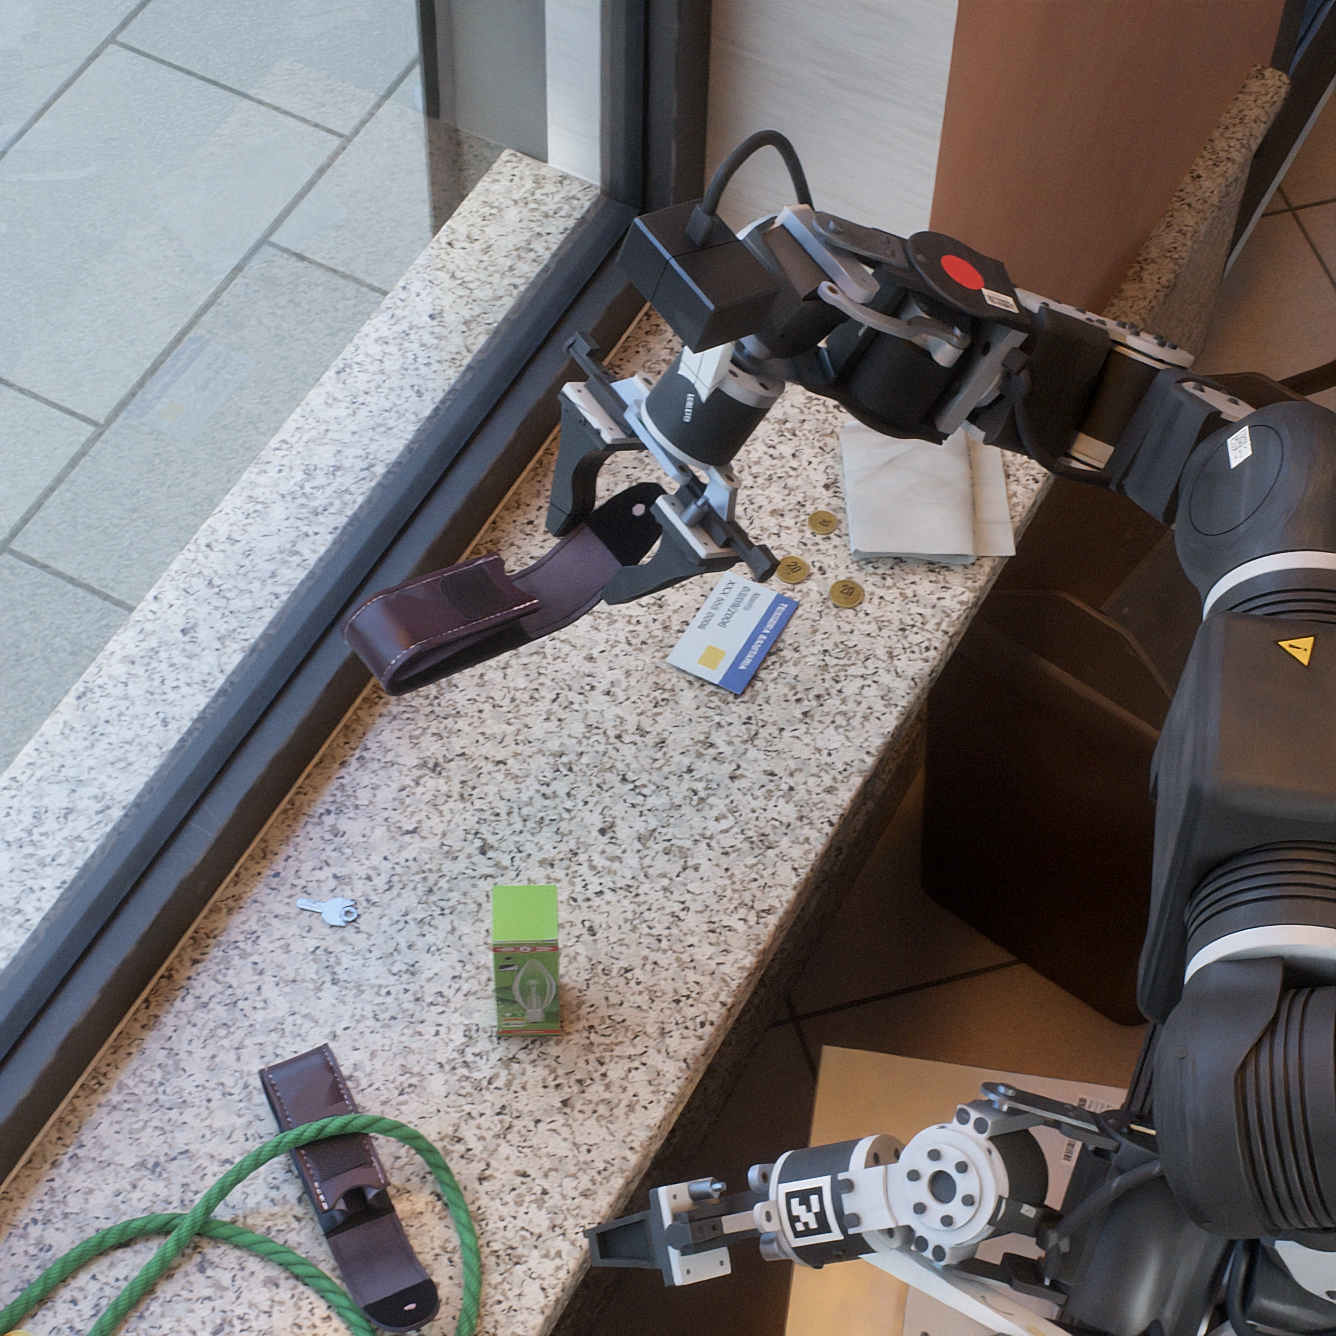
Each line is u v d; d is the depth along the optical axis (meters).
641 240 1.396
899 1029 2.561
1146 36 2.357
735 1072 2.498
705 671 1.852
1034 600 2.191
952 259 1.504
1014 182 2.143
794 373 1.517
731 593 1.891
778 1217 1.394
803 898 1.783
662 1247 1.370
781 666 1.860
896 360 1.504
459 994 1.720
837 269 1.454
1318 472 1.335
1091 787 2.310
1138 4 2.280
